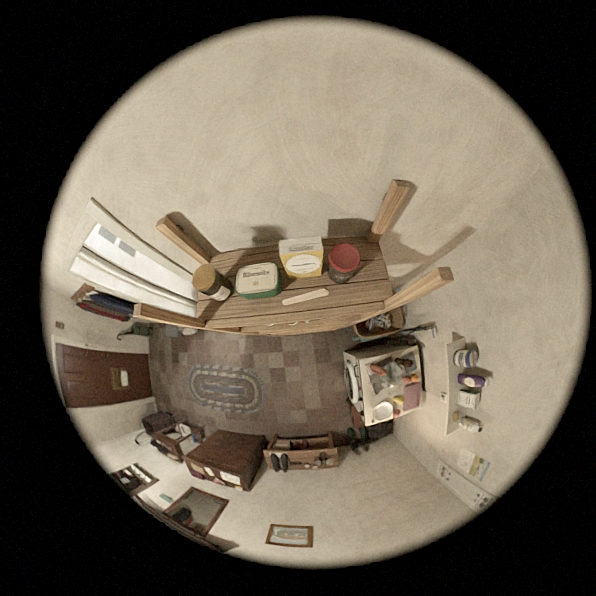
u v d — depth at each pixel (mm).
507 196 269
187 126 131
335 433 1622
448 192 364
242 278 484
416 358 1128
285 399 1772
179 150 173
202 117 129
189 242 436
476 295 631
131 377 1251
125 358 1252
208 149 205
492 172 211
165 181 225
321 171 330
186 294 1636
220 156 233
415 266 1024
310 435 1614
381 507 410
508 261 386
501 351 424
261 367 1890
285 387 1820
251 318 507
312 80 110
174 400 1635
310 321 812
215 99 104
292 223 516
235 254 577
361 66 73
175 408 1590
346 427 1647
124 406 829
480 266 581
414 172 317
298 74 95
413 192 392
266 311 515
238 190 342
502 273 434
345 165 315
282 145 248
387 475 816
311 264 457
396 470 848
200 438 1315
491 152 148
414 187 371
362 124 205
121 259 674
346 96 144
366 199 433
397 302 433
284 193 386
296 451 1199
